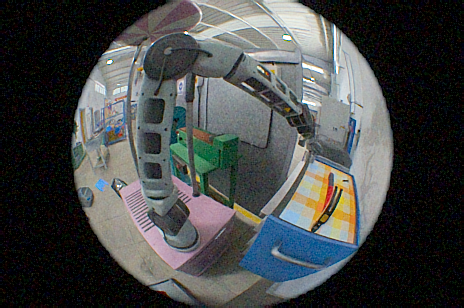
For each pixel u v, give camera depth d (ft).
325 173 1.593
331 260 0.393
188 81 1.542
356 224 0.477
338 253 0.357
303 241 0.704
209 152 2.668
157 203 0.826
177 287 0.889
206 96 3.865
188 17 0.794
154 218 0.924
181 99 5.170
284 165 2.682
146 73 0.455
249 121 3.087
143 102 0.546
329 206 0.615
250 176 3.540
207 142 2.716
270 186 3.143
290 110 1.081
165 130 0.683
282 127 2.540
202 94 4.045
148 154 0.708
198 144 2.895
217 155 2.506
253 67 0.728
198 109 4.322
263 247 1.098
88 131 7.418
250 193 3.715
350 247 0.263
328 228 0.665
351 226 0.505
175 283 1.021
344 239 0.416
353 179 1.297
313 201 1.079
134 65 1.288
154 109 0.630
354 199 0.868
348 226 0.535
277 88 0.853
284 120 2.461
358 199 0.800
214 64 0.627
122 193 1.830
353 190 1.048
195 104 4.469
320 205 0.997
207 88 3.765
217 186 4.853
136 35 0.609
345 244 0.341
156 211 0.911
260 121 2.876
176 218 1.050
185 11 0.585
